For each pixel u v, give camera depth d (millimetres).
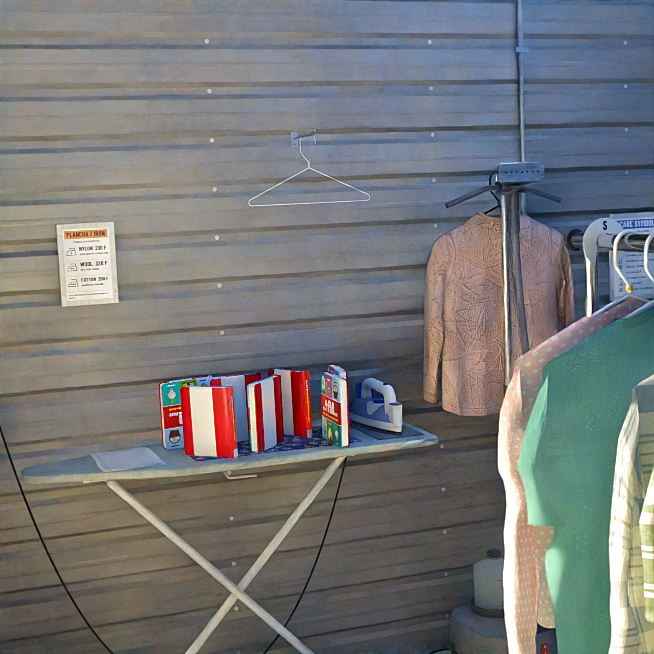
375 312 3964
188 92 3696
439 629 4163
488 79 4026
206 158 3716
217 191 3758
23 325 3571
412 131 3967
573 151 4164
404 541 4102
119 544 3739
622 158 4238
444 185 4017
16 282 3554
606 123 4206
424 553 4114
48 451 3647
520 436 2014
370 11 3857
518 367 2012
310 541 3961
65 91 3568
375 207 3927
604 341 1948
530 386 2016
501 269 3774
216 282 3785
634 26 4202
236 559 3894
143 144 3663
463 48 3988
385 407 3664
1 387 3567
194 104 3687
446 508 4127
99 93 3603
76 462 3453
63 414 3639
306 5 3780
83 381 3650
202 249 3739
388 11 3878
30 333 3582
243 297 3801
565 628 1982
